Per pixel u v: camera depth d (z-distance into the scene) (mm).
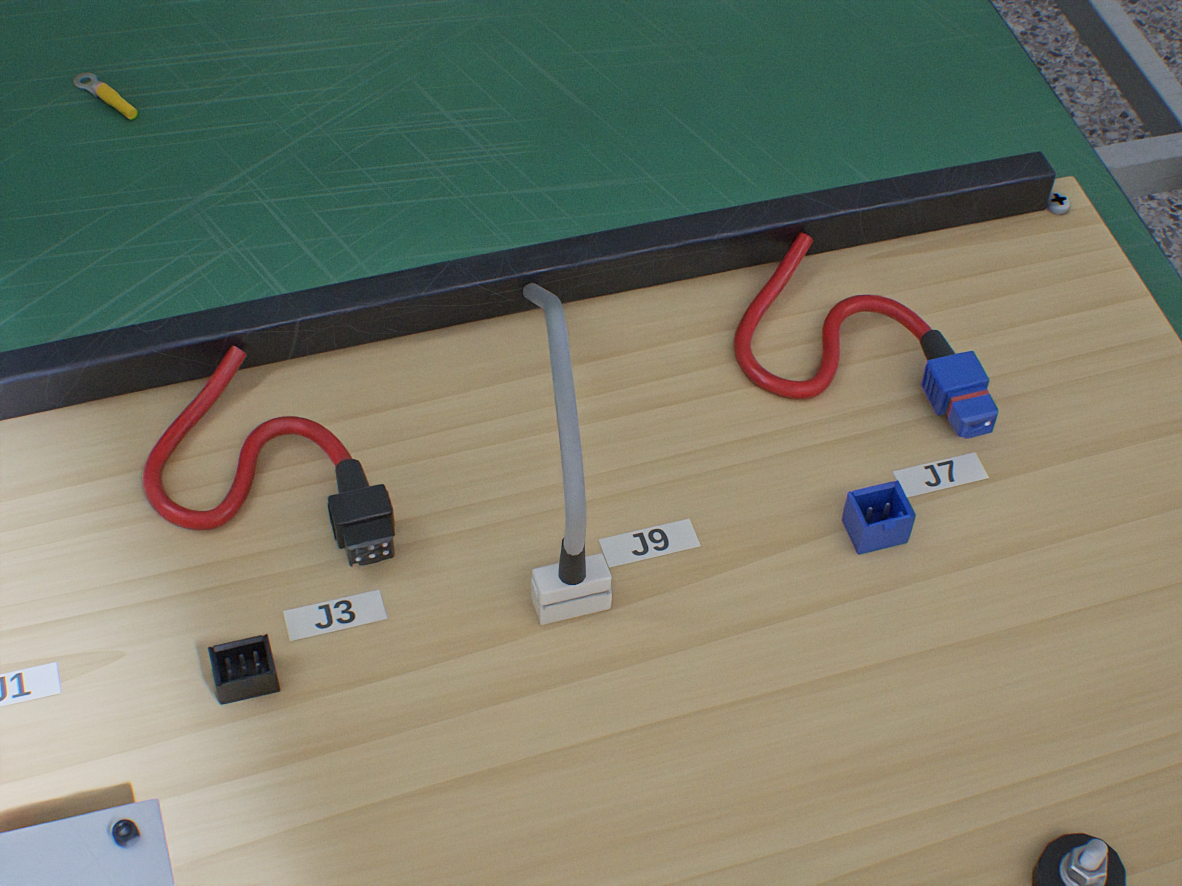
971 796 508
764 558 556
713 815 502
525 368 601
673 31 737
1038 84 726
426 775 506
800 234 624
